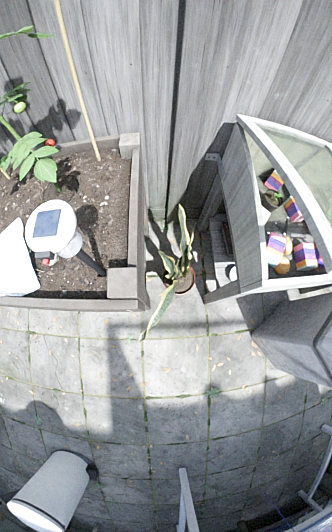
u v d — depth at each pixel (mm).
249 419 966
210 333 1147
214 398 1024
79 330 1135
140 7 173
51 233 217
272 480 733
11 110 401
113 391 1030
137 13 189
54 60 287
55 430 905
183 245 808
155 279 1238
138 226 517
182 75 378
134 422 969
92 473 748
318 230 265
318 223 270
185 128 585
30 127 504
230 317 1176
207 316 1176
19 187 580
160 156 774
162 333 1145
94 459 851
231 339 1136
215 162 810
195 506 683
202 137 663
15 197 567
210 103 503
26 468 720
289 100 420
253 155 664
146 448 907
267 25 176
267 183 756
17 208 548
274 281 493
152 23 227
